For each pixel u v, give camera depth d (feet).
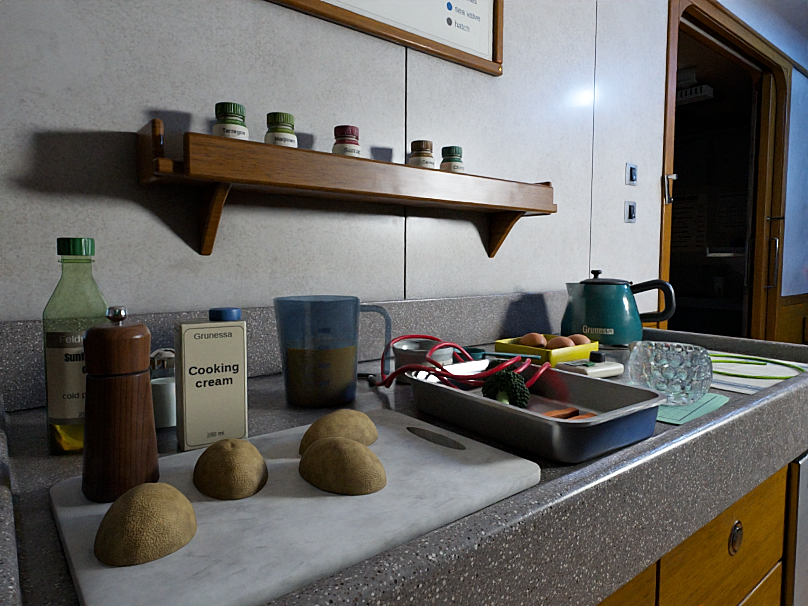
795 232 8.158
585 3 4.373
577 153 4.413
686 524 1.544
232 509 1.191
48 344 1.584
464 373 2.326
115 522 1.001
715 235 11.379
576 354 3.042
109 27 2.225
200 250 2.497
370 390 2.418
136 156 2.317
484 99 3.678
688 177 11.822
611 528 1.273
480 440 1.759
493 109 3.741
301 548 1.033
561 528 1.138
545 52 4.076
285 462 1.467
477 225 3.701
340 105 2.953
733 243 8.724
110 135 2.249
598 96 4.565
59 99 2.128
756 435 1.881
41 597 0.935
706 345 3.608
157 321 2.359
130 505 1.023
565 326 3.756
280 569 0.963
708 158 11.475
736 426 1.755
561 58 4.207
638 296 5.186
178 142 2.423
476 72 3.615
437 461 1.482
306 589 0.808
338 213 2.982
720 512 1.706
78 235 2.195
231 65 2.558
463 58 3.451
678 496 1.500
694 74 8.255
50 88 2.107
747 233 7.921
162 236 2.402
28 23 2.052
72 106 2.157
